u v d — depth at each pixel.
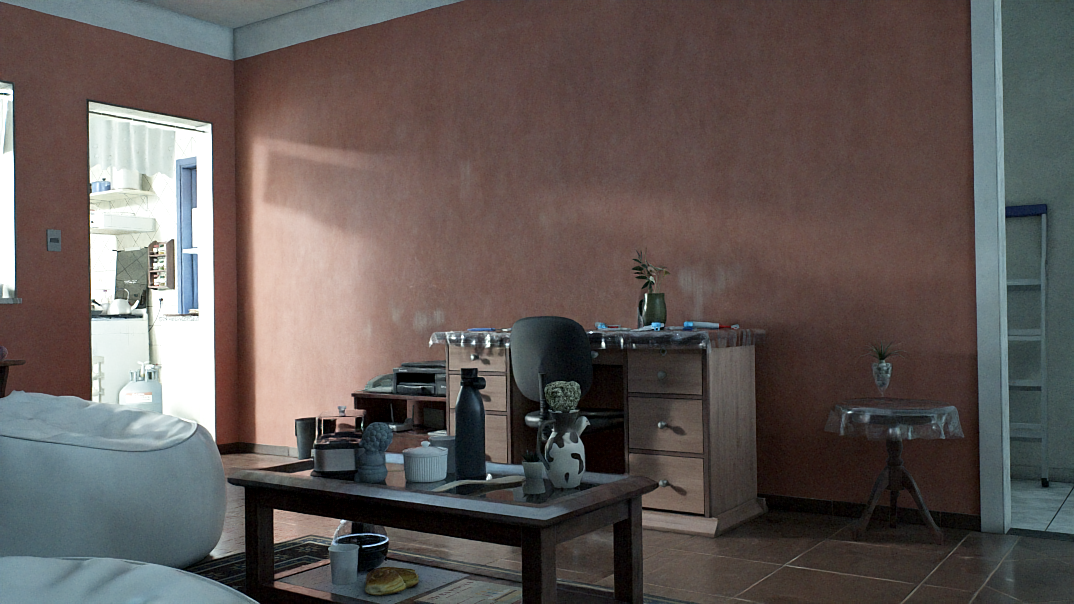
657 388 3.742
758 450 4.112
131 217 7.722
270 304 5.942
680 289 4.324
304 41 5.756
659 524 3.708
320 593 2.416
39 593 1.304
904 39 3.761
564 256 4.684
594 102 4.583
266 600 2.493
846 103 3.892
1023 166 4.685
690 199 4.294
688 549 3.402
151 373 7.940
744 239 4.147
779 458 4.059
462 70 5.052
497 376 4.195
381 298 5.395
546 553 1.996
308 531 3.786
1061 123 4.591
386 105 5.370
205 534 3.227
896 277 3.781
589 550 3.410
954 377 3.658
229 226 6.094
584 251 4.618
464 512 2.063
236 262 6.132
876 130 3.824
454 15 5.083
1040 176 4.643
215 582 1.450
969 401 3.628
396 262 5.329
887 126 3.799
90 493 2.928
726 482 3.751
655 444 3.748
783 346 4.047
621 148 4.498
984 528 3.591
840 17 3.905
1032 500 4.171
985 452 3.588
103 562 1.398
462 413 2.460
